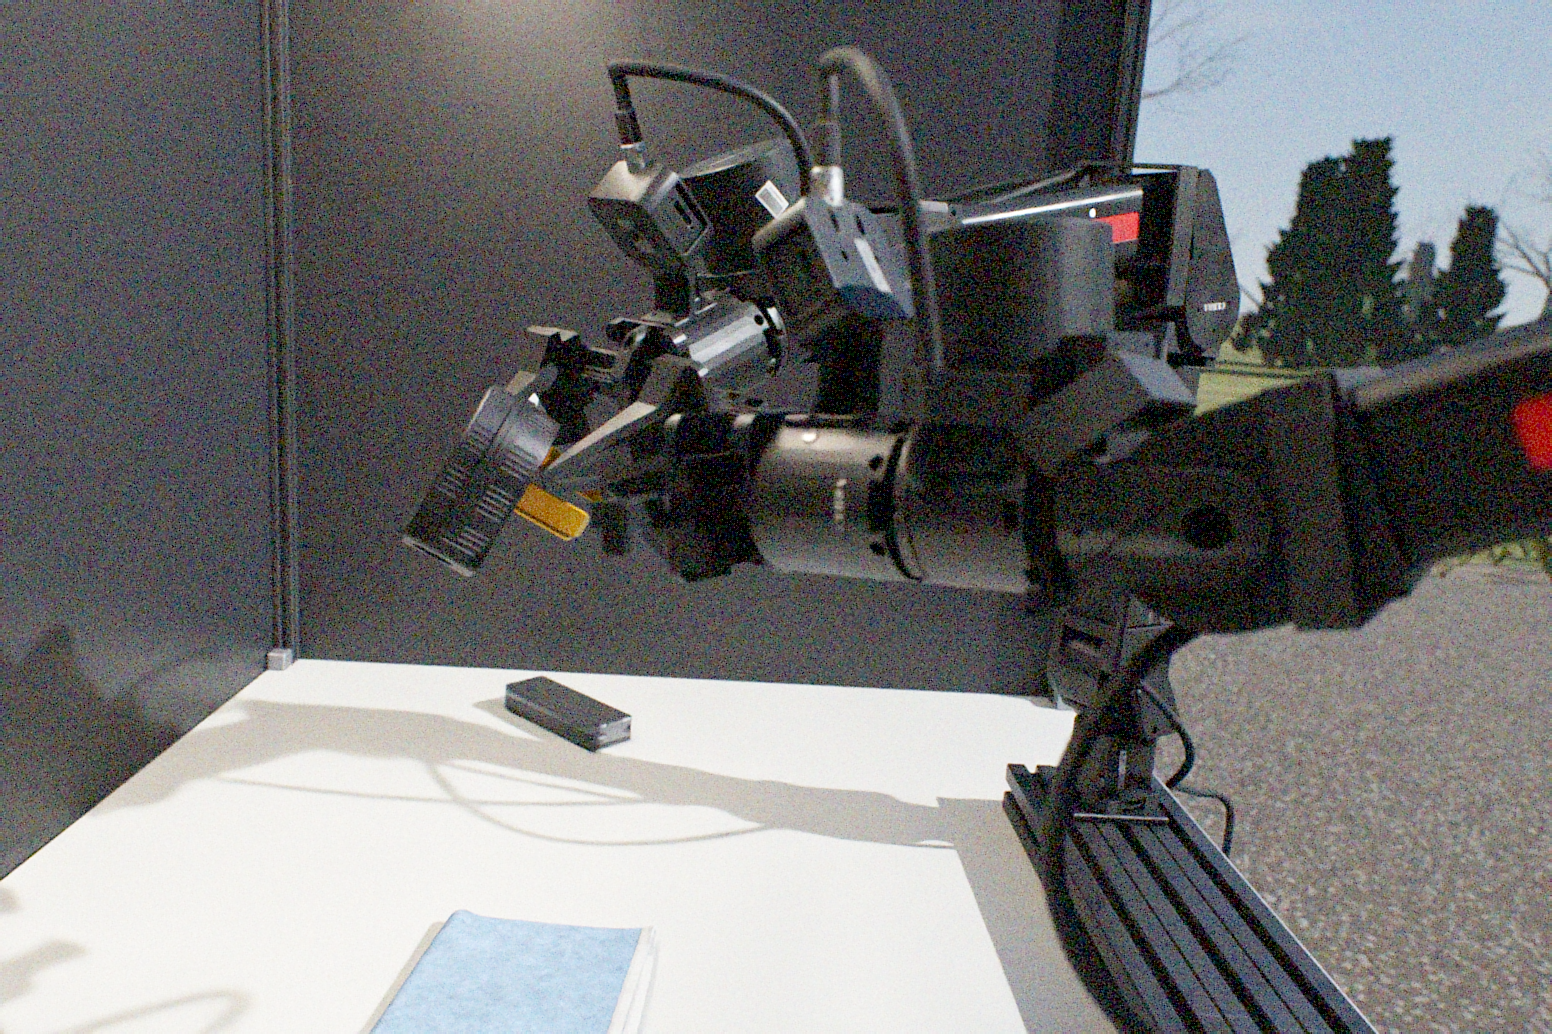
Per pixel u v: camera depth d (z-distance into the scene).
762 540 0.409
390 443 1.170
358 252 1.133
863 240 0.406
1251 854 2.946
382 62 1.100
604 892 0.784
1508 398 0.274
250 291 1.084
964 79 1.116
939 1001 0.685
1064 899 0.325
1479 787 3.486
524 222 1.131
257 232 1.092
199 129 0.966
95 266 0.823
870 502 0.377
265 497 1.145
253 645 1.136
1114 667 0.802
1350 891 2.785
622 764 0.995
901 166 0.321
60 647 0.806
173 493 0.956
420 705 1.102
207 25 0.971
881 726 1.124
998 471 0.345
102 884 0.755
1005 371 0.341
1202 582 0.308
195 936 0.704
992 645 1.228
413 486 1.179
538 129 1.115
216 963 0.678
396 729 1.041
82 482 0.821
